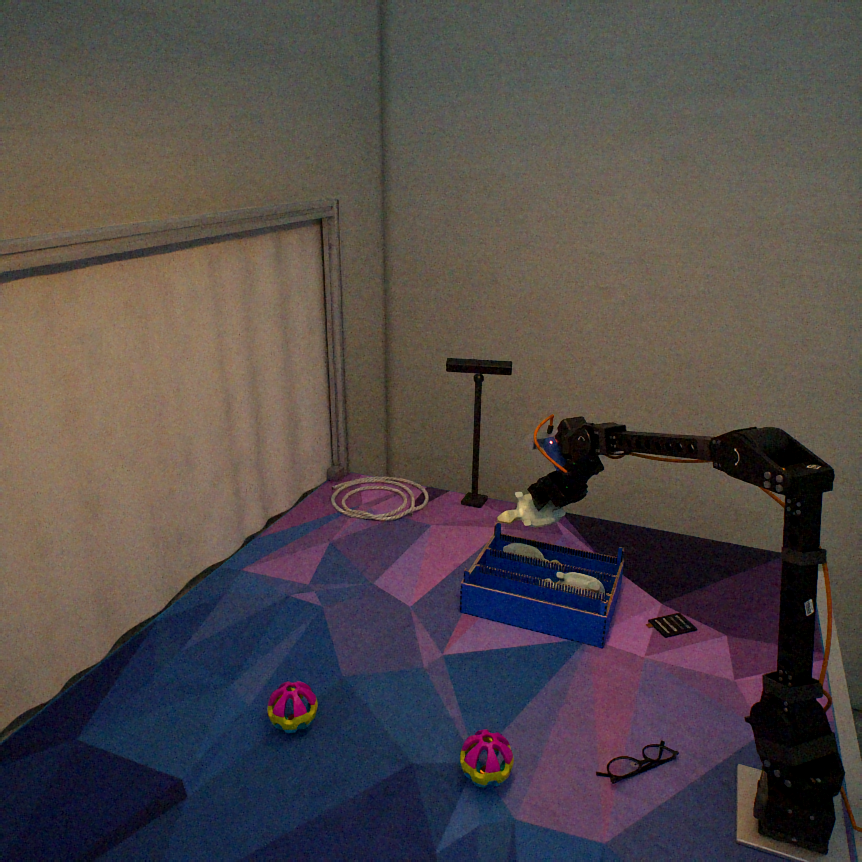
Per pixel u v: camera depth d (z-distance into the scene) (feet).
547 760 3.865
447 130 7.253
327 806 3.584
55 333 3.927
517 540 5.573
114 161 4.328
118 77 4.265
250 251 5.471
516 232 7.348
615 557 5.310
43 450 3.961
